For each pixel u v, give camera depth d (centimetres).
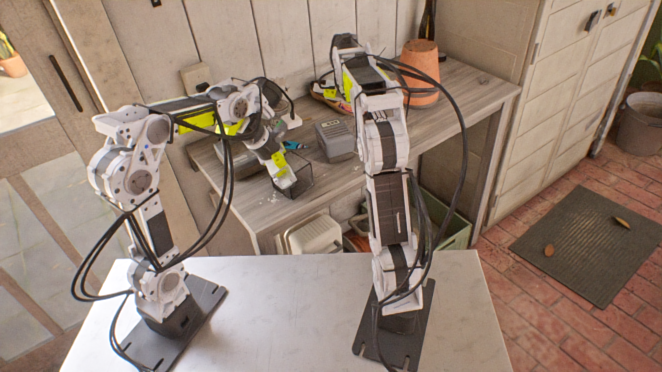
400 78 71.2
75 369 81.9
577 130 192.3
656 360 146.5
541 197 209.7
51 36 100.1
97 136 118.5
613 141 238.3
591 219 195.6
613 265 176.1
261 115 82.6
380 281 74.8
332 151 110.9
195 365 80.8
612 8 147.3
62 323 145.9
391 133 67.7
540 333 157.1
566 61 149.5
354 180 109.0
